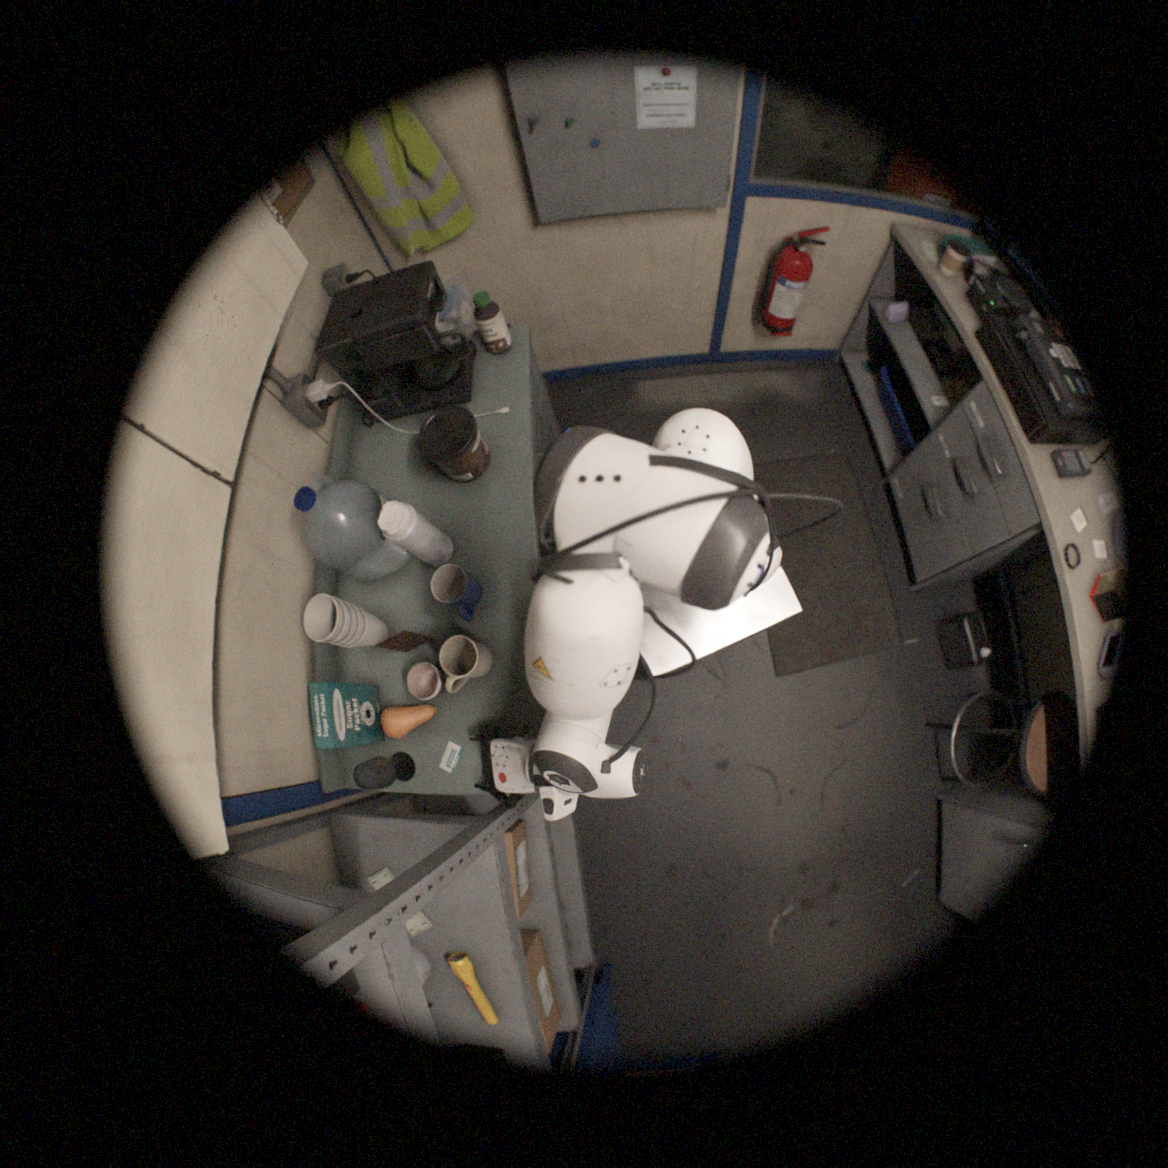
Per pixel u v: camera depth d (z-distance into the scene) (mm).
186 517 305
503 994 638
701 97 764
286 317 783
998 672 1577
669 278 1550
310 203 780
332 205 883
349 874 724
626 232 1322
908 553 1755
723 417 424
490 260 1368
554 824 1492
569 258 1414
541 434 1225
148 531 256
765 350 1997
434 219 1084
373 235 1140
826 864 1447
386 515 760
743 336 1901
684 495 345
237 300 348
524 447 1020
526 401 1055
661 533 344
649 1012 1303
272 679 714
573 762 572
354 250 1047
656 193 1093
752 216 1256
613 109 802
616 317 1743
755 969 1333
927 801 1467
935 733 1545
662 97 768
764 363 2068
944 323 1471
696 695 1684
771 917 1403
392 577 959
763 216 1252
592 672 369
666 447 426
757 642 1719
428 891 463
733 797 1565
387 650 914
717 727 1645
